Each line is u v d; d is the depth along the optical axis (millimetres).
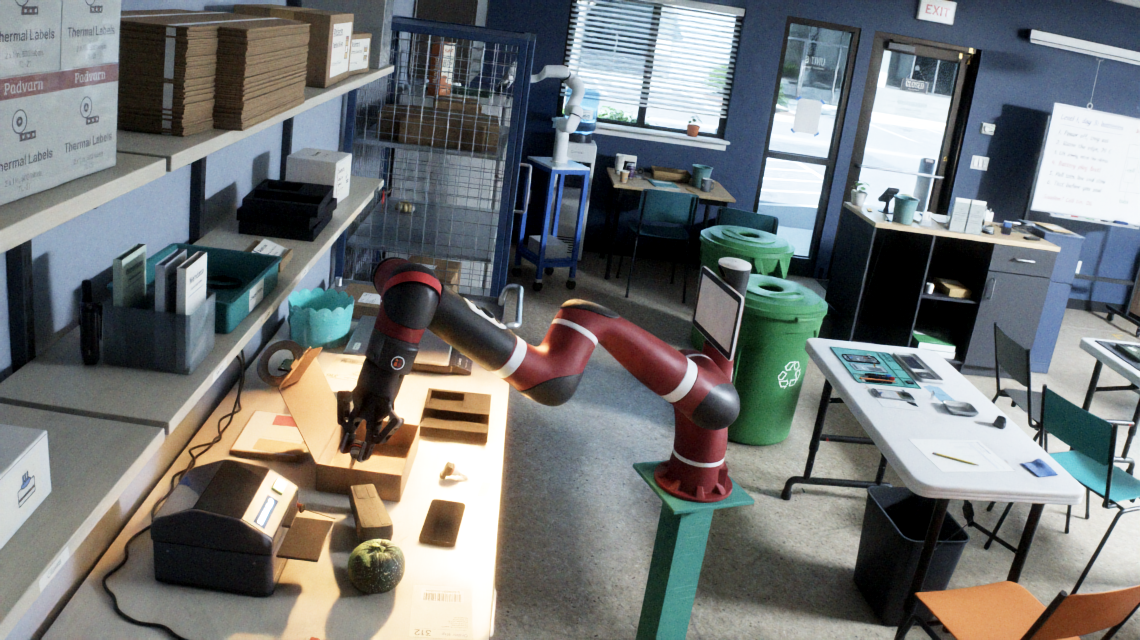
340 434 1959
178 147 1029
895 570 2922
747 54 7030
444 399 2267
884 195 5660
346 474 1767
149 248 1599
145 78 1072
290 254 1745
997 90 7202
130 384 1139
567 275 6621
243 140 2090
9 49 681
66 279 1285
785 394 4208
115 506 1542
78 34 784
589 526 3393
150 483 1710
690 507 2163
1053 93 7232
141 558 1466
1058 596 1925
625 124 7202
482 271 4411
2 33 668
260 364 2154
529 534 3283
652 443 4155
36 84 728
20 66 700
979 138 7300
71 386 1104
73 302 1315
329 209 2031
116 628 1288
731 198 6538
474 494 1857
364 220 3659
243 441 1894
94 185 809
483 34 3131
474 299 3273
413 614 1453
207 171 1866
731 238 5262
